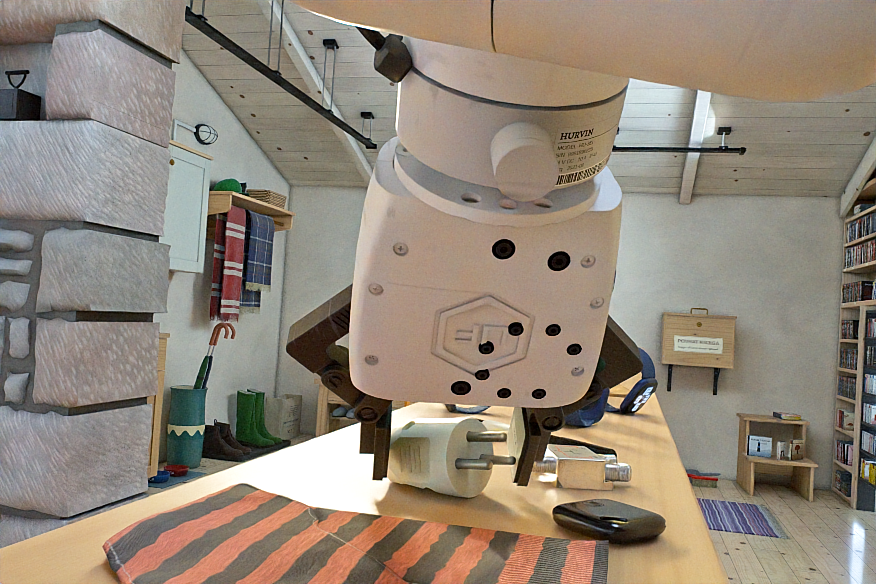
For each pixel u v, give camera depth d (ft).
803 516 13.802
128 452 7.559
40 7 6.917
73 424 6.766
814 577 10.293
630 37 0.441
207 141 15.573
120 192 7.241
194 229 14.483
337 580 0.771
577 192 0.851
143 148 7.513
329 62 14.564
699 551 0.984
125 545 0.806
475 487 1.207
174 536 0.847
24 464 6.754
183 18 7.959
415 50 0.759
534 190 0.729
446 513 1.094
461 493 1.179
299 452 1.483
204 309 16.097
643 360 2.480
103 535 0.894
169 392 15.029
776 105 13.910
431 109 0.767
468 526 1.033
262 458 1.402
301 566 0.799
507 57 0.698
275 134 17.385
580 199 0.840
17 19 7.009
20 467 6.760
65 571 0.771
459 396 1.019
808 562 10.969
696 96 13.793
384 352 0.969
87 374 6.869
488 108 0.732
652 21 0.425
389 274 0.895
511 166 0.712
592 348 0.979
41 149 6.851
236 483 1.194
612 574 0.871
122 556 0.788
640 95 14.189
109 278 6.988
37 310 6.852
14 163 6.894
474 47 0.512
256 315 18.354
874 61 0.423
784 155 15.364
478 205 0.809
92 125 6.814
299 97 12.914
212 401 16.614
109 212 7.106
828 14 0.395
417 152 0.810
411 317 0.931
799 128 14.460
